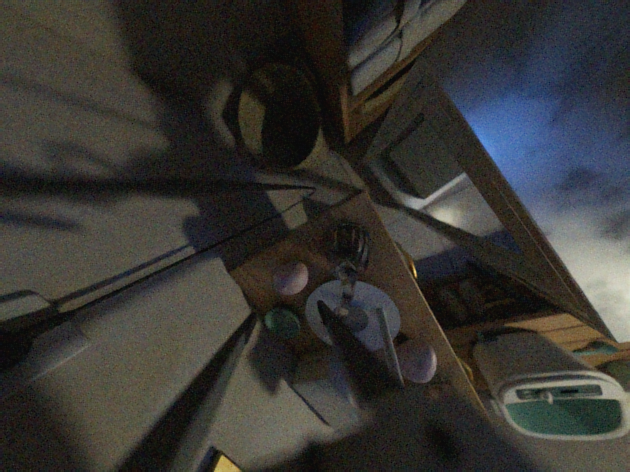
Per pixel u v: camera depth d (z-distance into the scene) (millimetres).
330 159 982
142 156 308
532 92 133
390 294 273
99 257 204
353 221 242
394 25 325
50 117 226
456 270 1051
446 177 679
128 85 354
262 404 282
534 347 555
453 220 951
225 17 395
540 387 491
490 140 149
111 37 324
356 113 775
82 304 178
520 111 138
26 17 257
